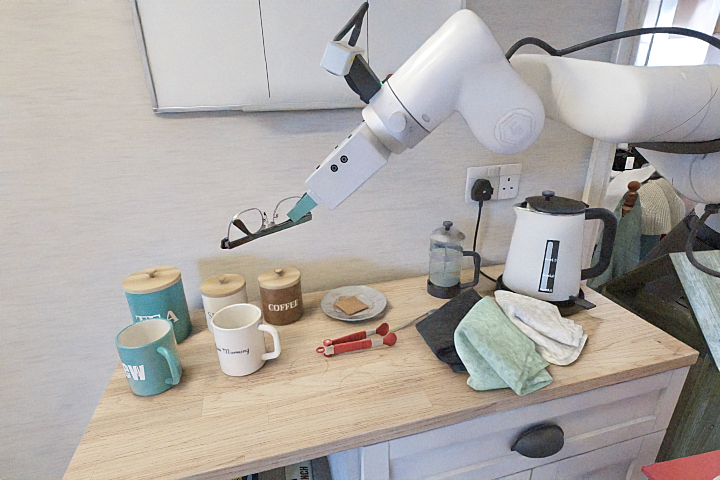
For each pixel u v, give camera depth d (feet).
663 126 1.392
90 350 2.762
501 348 2.017
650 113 1.352
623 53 2.942
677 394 2.341
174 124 2.385
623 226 7.704
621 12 2.866
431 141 2.862
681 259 4.450
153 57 2.212
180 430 1.795
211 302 2.395
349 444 1.758
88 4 2.073
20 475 2.974
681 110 1.357
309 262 2.959
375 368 2.159
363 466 1.853
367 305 2.727
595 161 3.243
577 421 2.217
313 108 2.438
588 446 2.294
